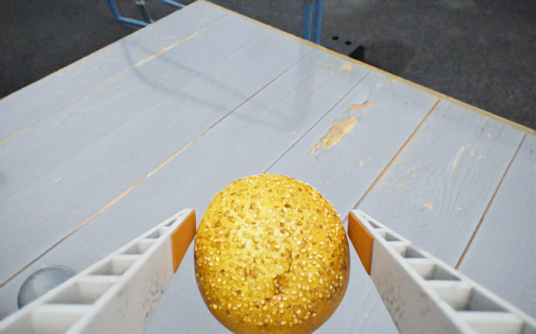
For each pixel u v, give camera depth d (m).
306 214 0.126
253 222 0.122
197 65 0.529
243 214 0.124
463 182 0.356
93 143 0.428
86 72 0.535
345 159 0.386
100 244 0.334
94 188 0.381
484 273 0.293
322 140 0.407
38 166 0.408
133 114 0.461
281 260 0.119
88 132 0.442
